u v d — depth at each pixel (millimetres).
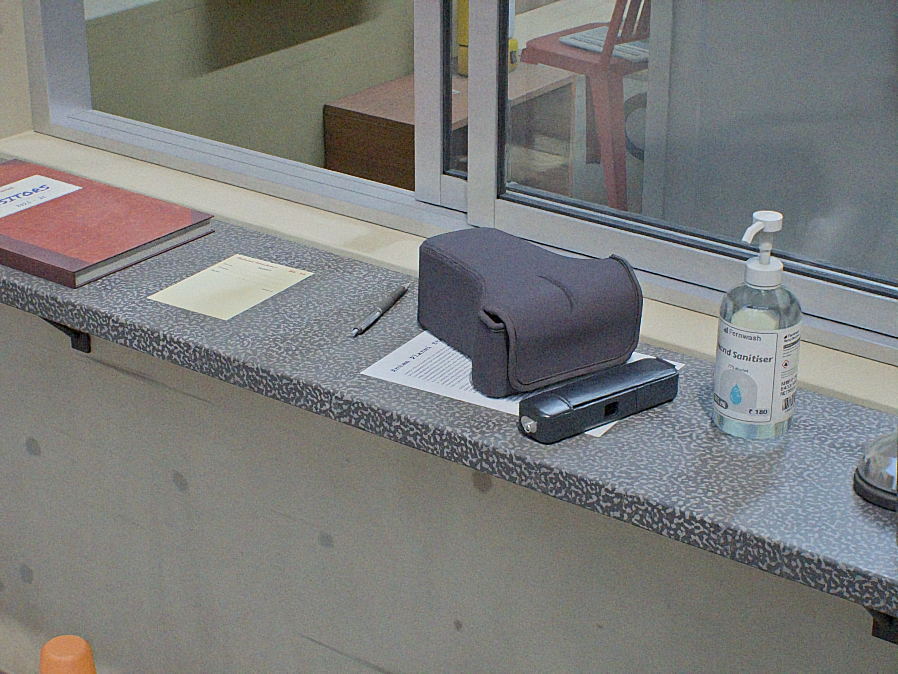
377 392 1731
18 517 2594
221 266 2014
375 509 2150
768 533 1495
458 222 2062
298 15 3243
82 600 2565
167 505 2382
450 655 2154
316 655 2300
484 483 2032
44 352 2434
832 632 1815
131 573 2476
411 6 3493
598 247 1954
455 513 2074
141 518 2424
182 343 1842
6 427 2541
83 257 1984
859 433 1656
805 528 1502
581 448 1629
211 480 2312
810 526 1505
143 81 2981
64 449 2476
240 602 2356
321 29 3301
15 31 2356
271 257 2039
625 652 1988
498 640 2098
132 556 2462
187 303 1921
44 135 2406
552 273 1746
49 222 2081
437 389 1736
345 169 3373
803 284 1818
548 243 1992
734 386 1624
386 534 2153
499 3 1934
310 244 2074
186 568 2401
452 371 1772
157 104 3020
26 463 2540
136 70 2963
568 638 2032
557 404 1636
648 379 1688
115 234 2047
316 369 1776
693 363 1790
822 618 1817
